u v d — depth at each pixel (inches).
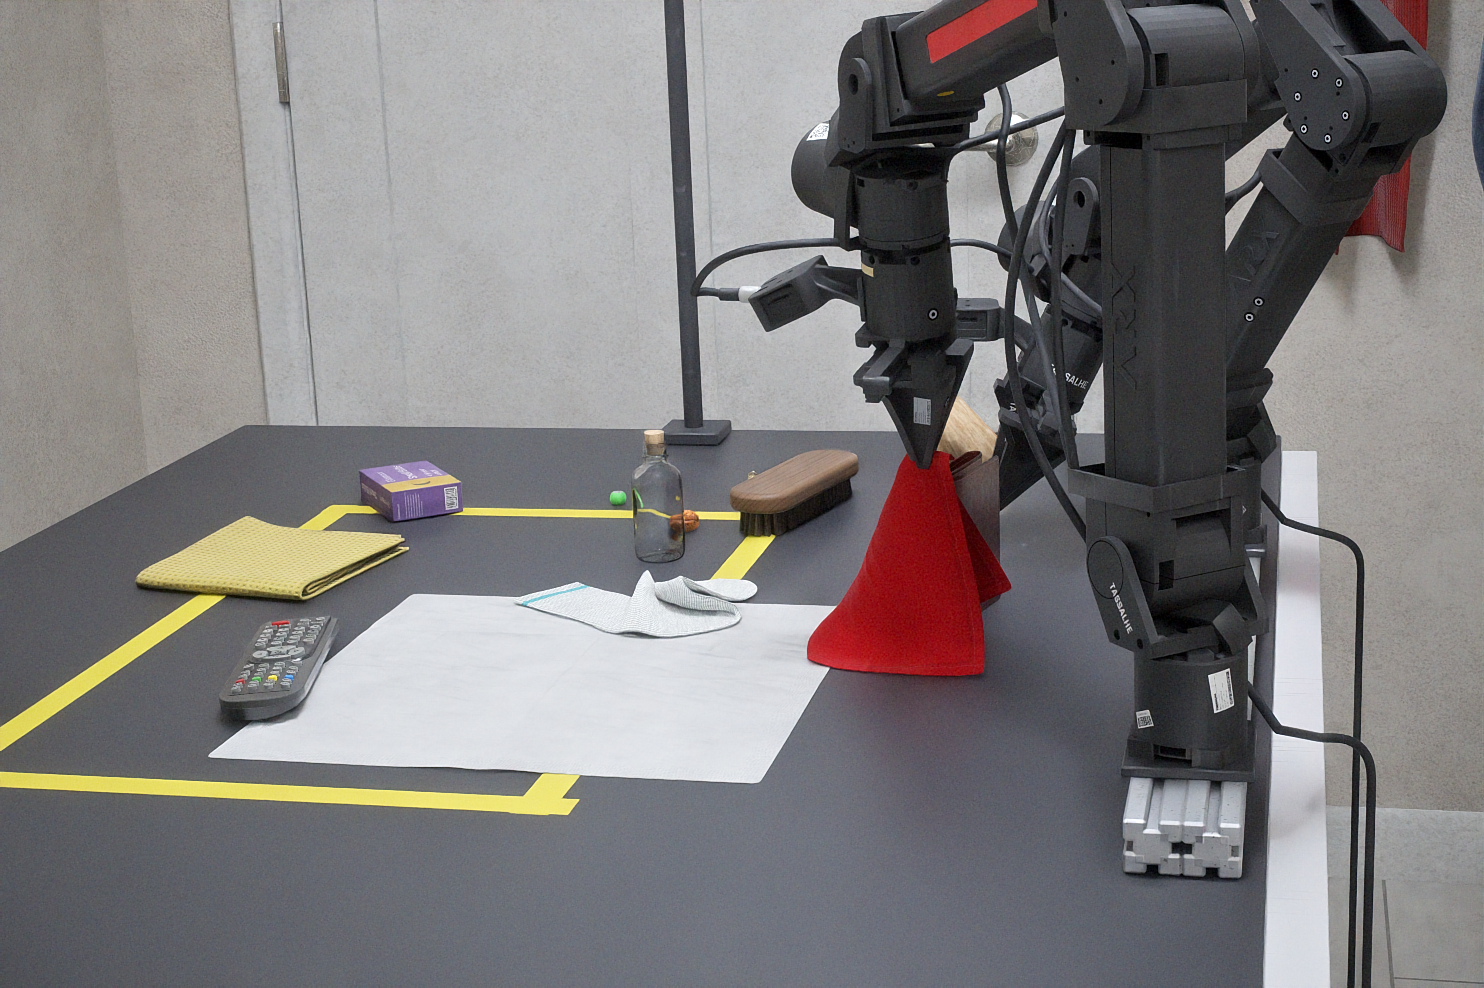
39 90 114.14
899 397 59.54
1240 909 45.95
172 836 51.96
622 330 118.13
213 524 78.75
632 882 48.46
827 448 85.80
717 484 81.21
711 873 48.74
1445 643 112.24
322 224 119.89
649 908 47.17
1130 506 48.94
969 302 69.91
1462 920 110.42
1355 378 110.11
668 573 70.68
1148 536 48.75
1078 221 67.42
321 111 118.39
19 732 59.11
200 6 118.46
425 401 121.50
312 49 117.69
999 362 113.74
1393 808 114.79
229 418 123.79
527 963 44.95
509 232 118.19
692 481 81.78
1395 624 112.55
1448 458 110.05
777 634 64.18
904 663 60.98
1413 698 113.24
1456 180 106.89
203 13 118.52
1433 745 113.59
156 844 51.55
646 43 113.77
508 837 51.09
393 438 90.52
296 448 89.53
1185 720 49.32
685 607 66.06
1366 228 108.16
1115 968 43.68
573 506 79.07
